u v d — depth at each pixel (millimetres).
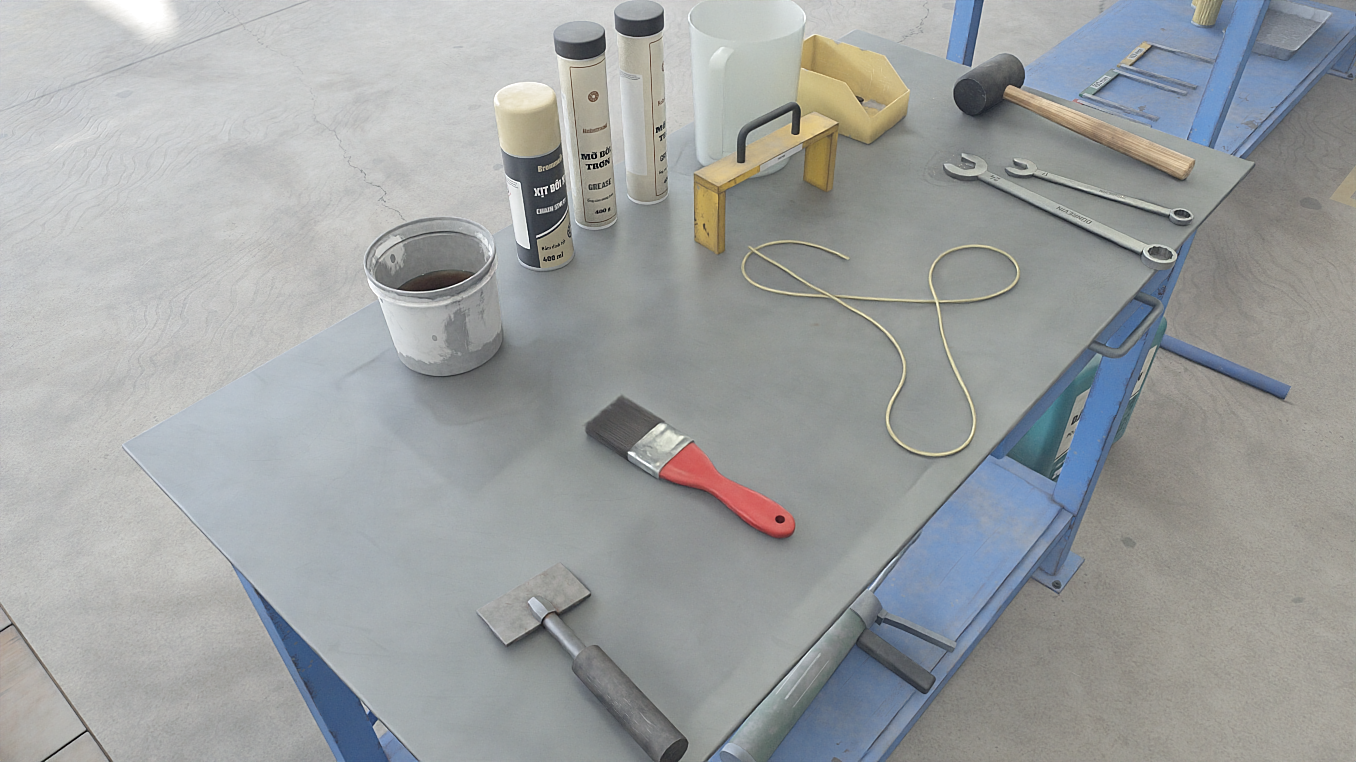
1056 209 1200
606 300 1100
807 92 1349
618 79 3283
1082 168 1281
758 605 810
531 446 942
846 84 1303
